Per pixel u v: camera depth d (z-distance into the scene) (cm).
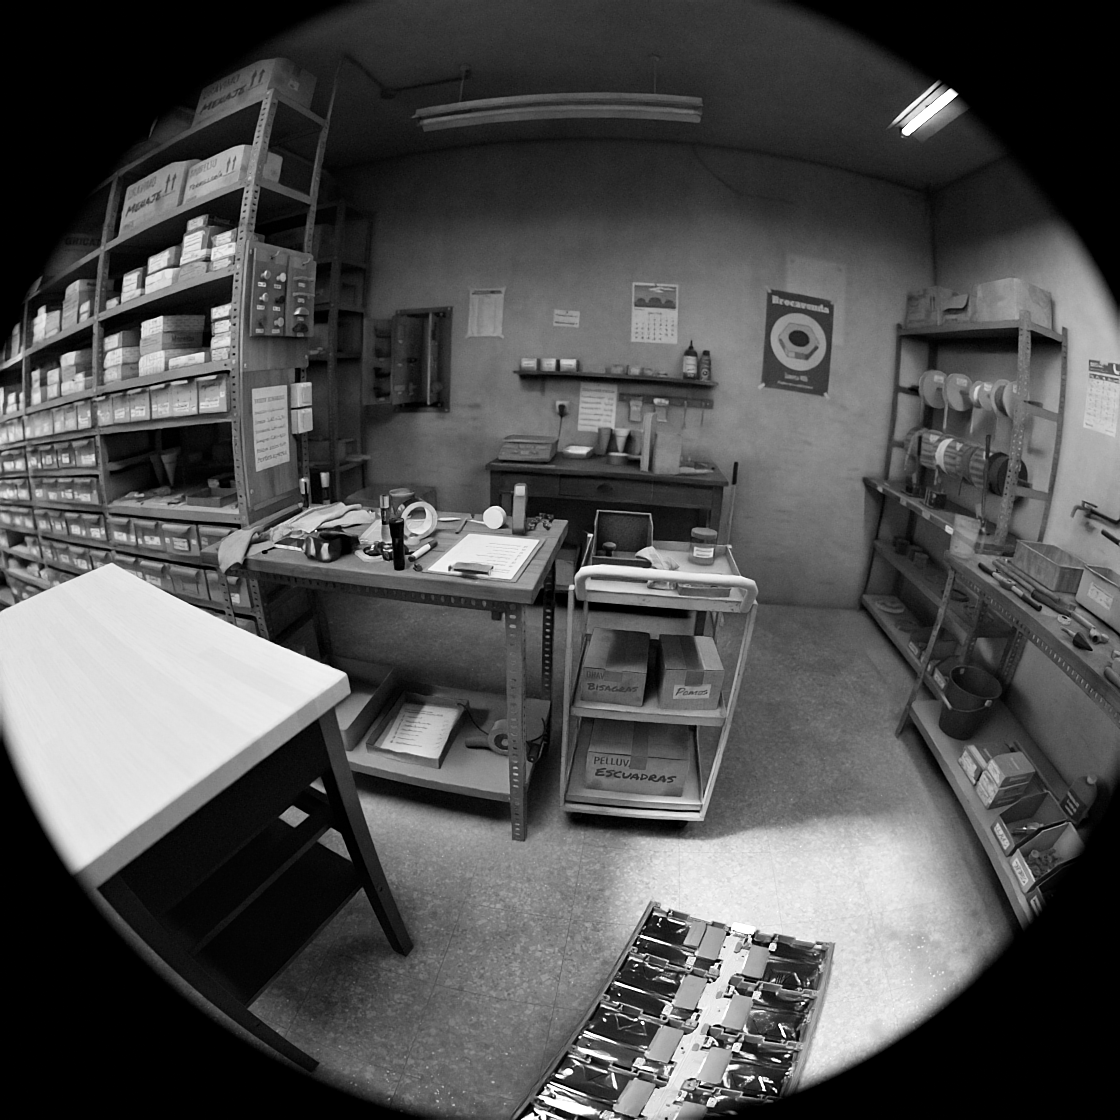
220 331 140.1
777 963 88.9
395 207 273.2
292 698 67.9
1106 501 119.0
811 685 234.9
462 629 281.8
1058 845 89.5
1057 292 131.5
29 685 53.0
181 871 44.9
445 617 294.1
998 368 190.8
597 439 303.9
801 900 119.3
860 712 210.7
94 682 60.1
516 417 309.4
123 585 96.3
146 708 58.1
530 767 152.6
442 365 304.1
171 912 66.1
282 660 77.2
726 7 101.9
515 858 140.2
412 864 133.3
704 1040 70.5
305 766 70.3
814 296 261.2
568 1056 68.4
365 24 110.3
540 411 306.5
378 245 282.9
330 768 76.5
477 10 112.8
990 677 159.9
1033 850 91.2
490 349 298.0
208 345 297.8
